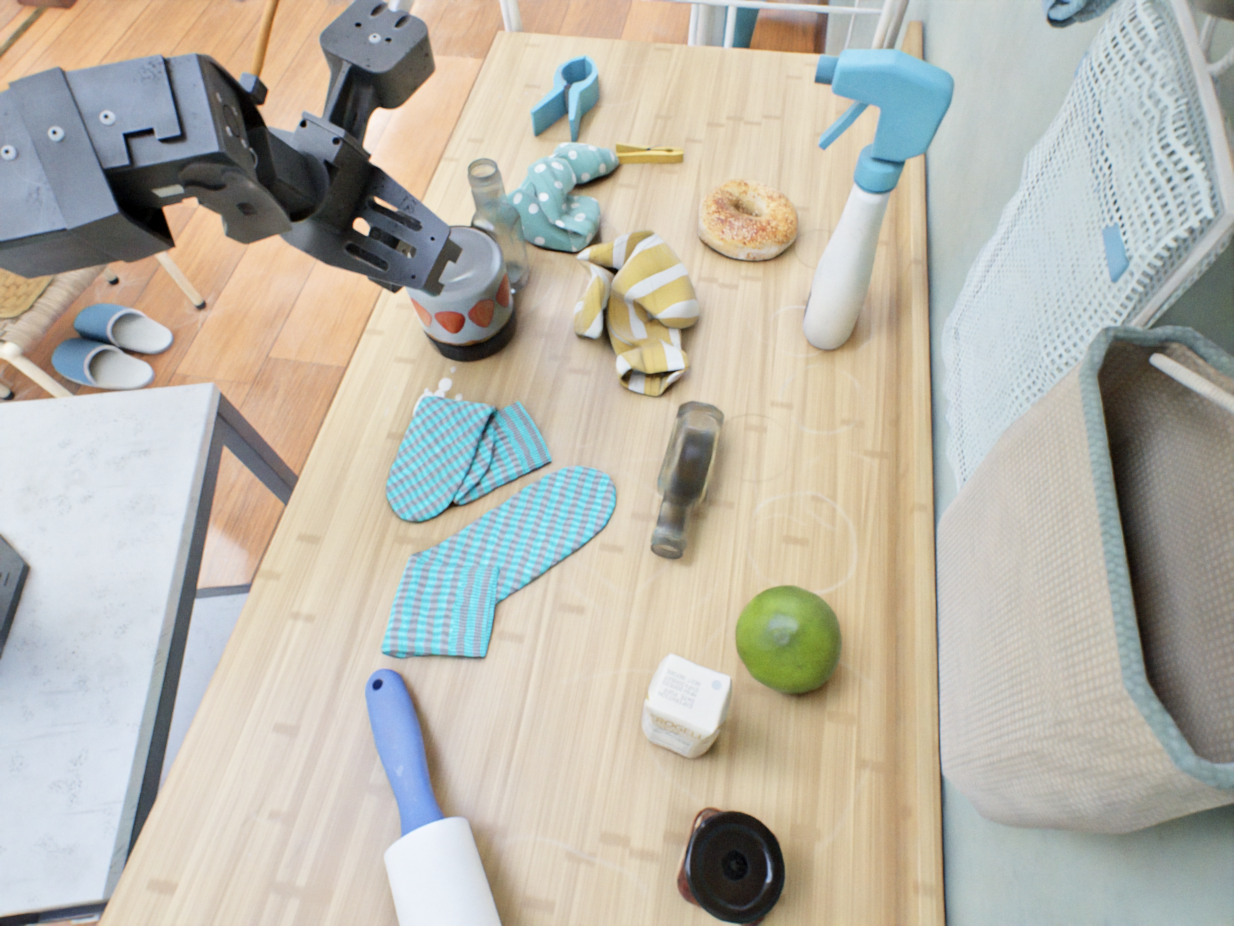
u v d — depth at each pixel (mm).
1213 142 208
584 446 604
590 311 622
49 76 301
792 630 450
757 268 693
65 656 612
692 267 696
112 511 677
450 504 582
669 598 539
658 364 620
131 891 457
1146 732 176
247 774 488
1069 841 299
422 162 2016
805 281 684
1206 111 214
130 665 607
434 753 491
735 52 859
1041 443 241
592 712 501
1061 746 205
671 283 619
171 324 1758
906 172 703
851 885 447
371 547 566
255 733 501
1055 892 304
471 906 401
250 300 1789
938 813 425
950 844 416
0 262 313
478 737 495
